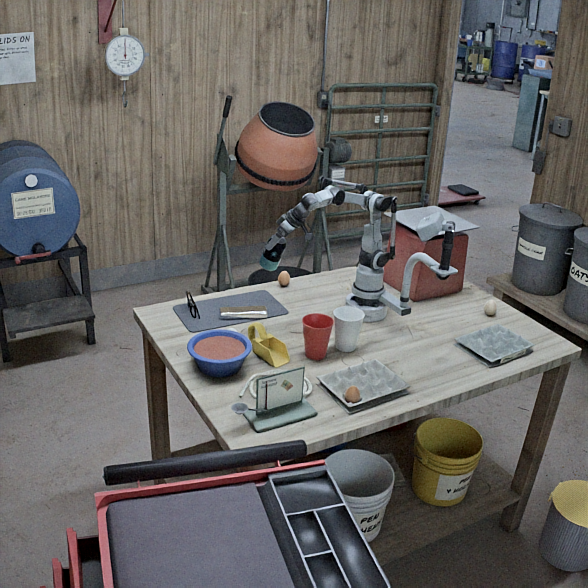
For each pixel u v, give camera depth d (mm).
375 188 4851
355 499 2008
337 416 1717
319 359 1963
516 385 3400
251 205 4485
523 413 3172
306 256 4844
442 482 2243
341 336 1985
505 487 2395
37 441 2800
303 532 1164
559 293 3905
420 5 4464
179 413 3061
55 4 3326
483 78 15869
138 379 3297
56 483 2571
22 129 3529
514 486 2373
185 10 3700
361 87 4414
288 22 4048
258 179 3656
